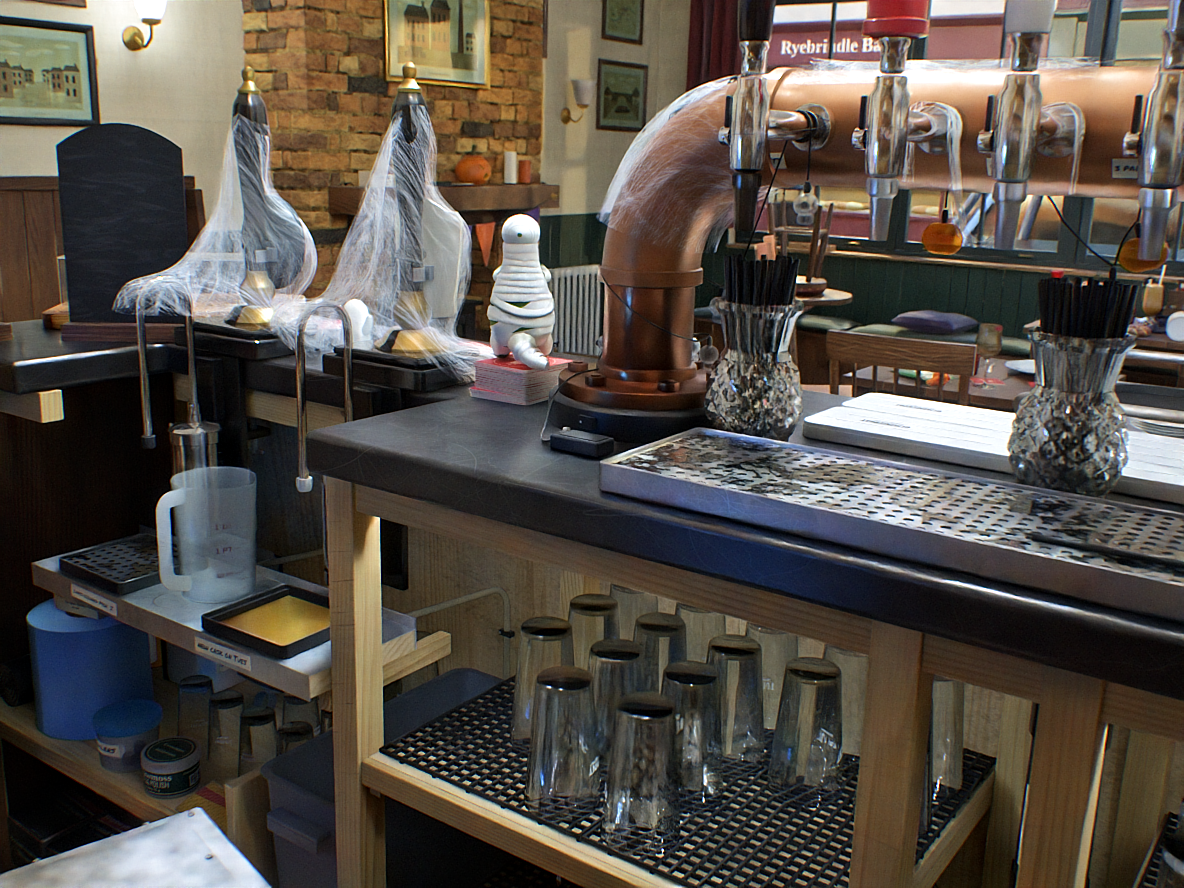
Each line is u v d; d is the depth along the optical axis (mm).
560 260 6716
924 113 1021
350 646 1378
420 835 1633
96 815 2077
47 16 4078
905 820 997
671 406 1298
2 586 2050
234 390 1748
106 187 1808
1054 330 1066
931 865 1263
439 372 1535
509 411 1432
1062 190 1061
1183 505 1116
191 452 1726
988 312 6307
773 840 1269
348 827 1443
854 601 947
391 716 1793
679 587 1090
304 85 4577
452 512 1246
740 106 1031
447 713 1517
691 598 1085
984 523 957
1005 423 1351
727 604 1062
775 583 987
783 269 1215
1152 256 869
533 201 5525
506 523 1203
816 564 961
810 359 6500
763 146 1040
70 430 2108
